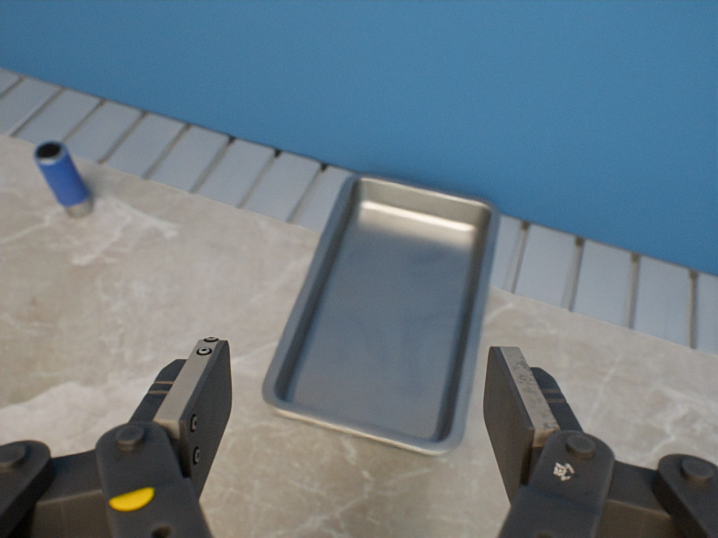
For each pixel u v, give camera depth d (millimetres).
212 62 580
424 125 550
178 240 565
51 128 648
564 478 102
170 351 496
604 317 536
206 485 434
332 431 462
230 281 540
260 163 631
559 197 560
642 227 554
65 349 493
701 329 533
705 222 525
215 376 138
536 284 554
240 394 477
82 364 486
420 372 490
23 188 594
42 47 649
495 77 486
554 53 453
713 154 472
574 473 103
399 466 448
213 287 535
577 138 504
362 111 563
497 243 581
